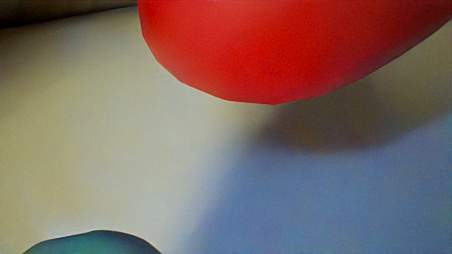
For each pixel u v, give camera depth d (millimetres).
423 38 161
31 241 180
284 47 146
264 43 145
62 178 192
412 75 241
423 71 243
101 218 188
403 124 228
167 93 215
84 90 209
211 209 196
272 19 143
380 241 203
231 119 214
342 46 148
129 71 216
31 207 185
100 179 194
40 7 223
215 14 144
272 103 157
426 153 224
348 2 144
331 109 225
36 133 197
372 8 146
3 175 188
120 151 200
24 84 205
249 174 205
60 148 196
